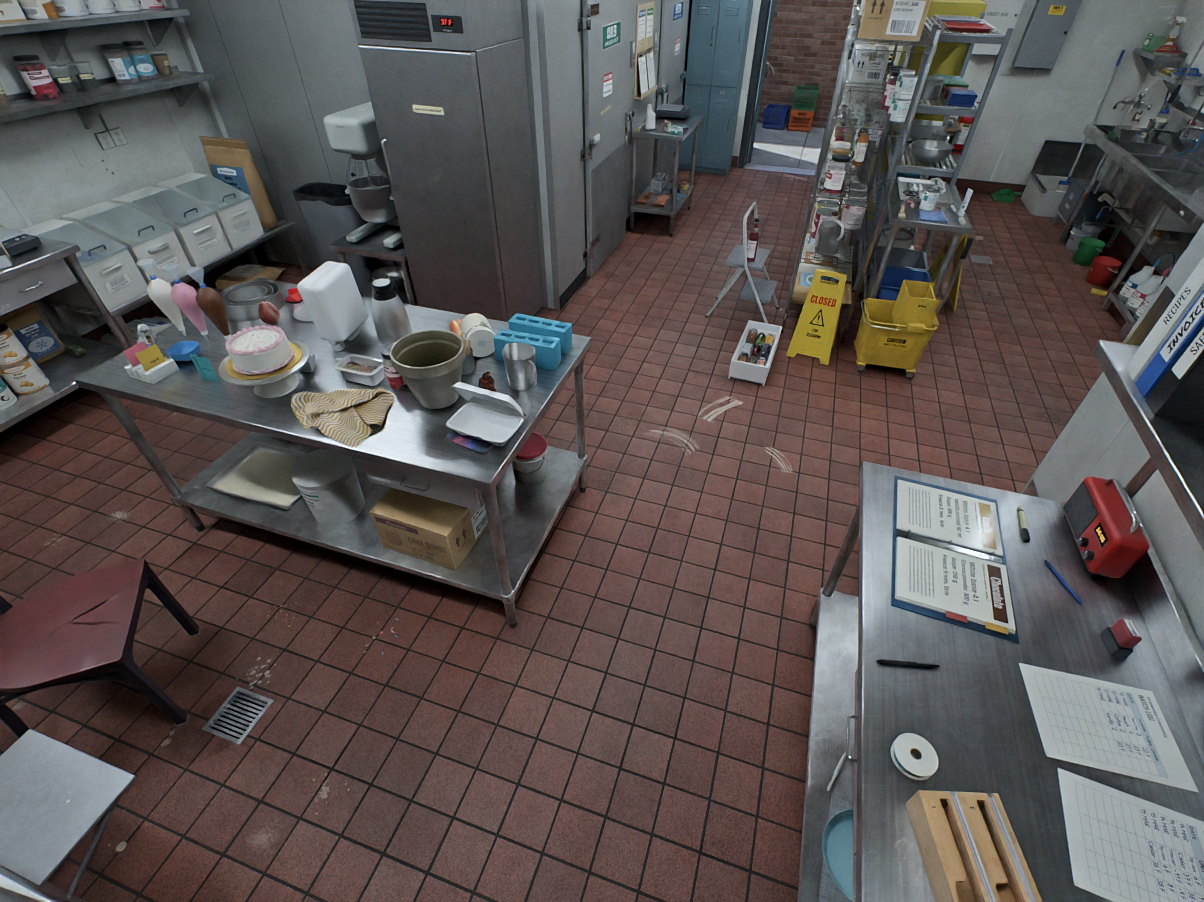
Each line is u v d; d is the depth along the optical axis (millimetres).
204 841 1851
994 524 1693
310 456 2495
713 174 7214
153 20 3845
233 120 4376
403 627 2432
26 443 3275
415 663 2313
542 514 2597
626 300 4664
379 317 2310
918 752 1204
